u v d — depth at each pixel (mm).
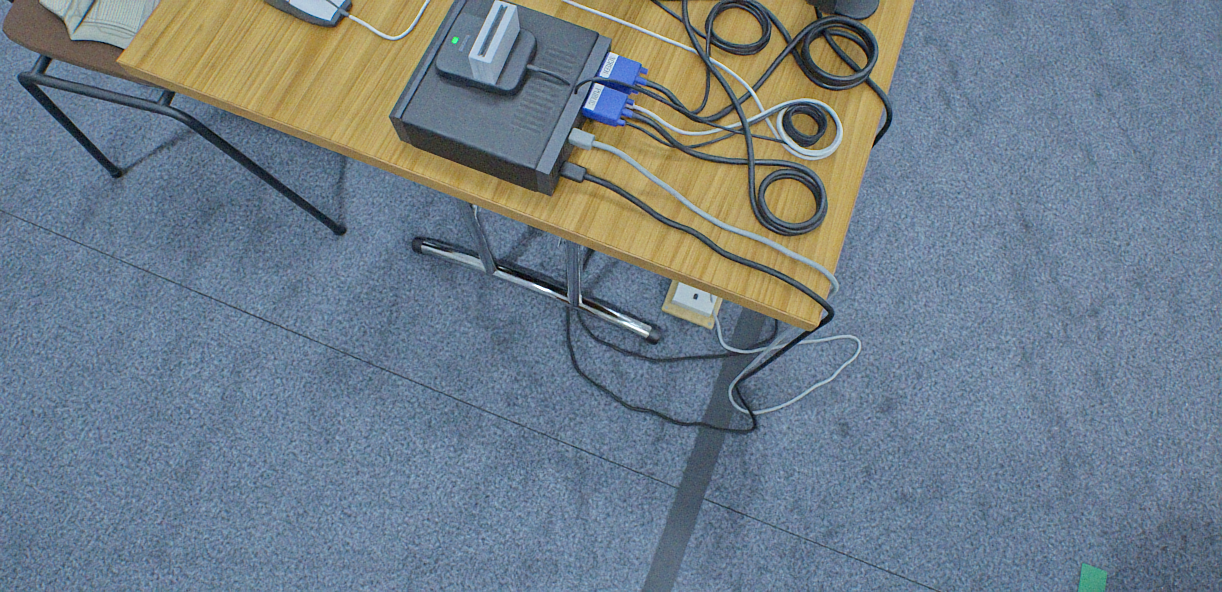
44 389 1331
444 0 774
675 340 1403
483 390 1360
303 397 1344
